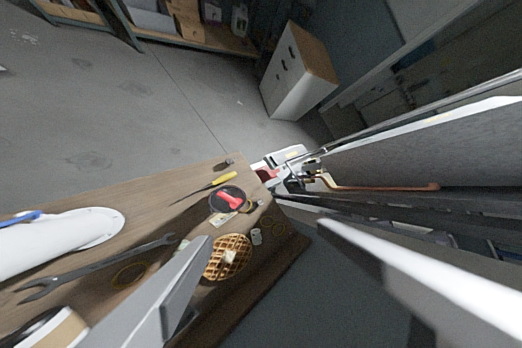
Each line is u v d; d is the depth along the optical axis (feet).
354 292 0.820
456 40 6.695
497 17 5.756
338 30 5.171
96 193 0.861
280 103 4.658
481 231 0.568
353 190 1.338
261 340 0.768
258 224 1.392
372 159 1.049
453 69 7.234
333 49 5.626
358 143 1.253
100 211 0.831
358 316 0.707
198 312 0.920
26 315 0.655
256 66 5.729
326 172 2.583
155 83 3.652
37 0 2.548
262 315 0.896
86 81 2.944
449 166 0.749
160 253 0.955
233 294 1.101
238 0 4.279
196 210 1.130
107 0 2.995
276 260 1.291
